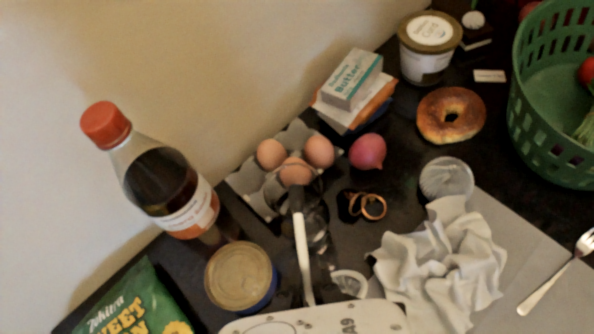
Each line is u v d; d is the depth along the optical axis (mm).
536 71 552
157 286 439
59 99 306
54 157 334
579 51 534
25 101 284
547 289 396
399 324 163
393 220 474
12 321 409
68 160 348
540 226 438
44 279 412
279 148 497
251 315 440
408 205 481
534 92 538
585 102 515
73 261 431
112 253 475
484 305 390
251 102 494
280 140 532
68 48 286
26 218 348
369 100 505
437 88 572
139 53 336
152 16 323
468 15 562
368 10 557
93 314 444
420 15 541
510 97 467
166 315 419
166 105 396
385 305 180
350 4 517
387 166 515
